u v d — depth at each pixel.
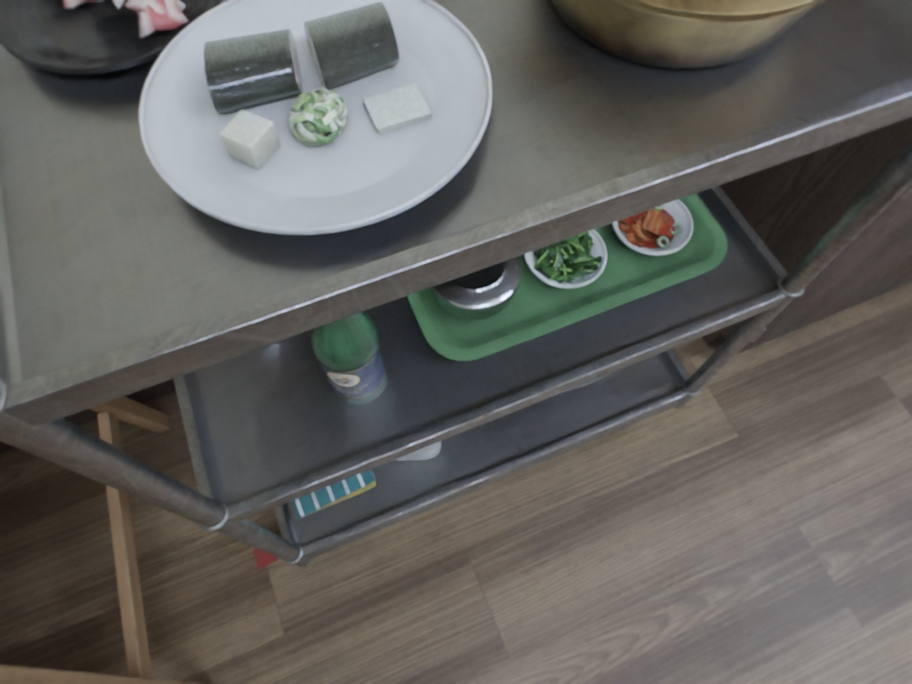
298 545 0.897
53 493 1.154
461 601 1.068
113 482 0.414
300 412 0.668
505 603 1.067
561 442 0.968
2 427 0.309
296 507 0.918
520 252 0.371
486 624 1.052
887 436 1.200
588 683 1.012
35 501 1.147
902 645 1.036
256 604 1.067
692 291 0.736
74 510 1.139
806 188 0.887
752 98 0.423
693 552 1.104
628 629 1.048
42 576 1.088
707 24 0.378
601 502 1.144
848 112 0.387
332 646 1.038
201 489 0.610
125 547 0.917
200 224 0.376
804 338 1.296
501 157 0.400
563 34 0.453
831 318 1.317
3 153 0.402
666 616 1.057
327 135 0.394
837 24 0.457
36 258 0.366
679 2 0.365
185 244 0.370
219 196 0.364
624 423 1.003
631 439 1.198
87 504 1.144
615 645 1.037
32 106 0.421
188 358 0.327
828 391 1.242
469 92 0.402
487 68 0.402
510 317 0.717
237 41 0.389
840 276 0.983
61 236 0.373
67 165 0.398
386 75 0.422
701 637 1.042
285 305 0.326
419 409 0.670
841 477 1.164
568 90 0.427
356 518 0.937
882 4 0.468
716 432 1.204
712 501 1.144
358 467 0.624
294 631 1.048
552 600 1.069
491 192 0.387
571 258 0.730
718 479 1.163
